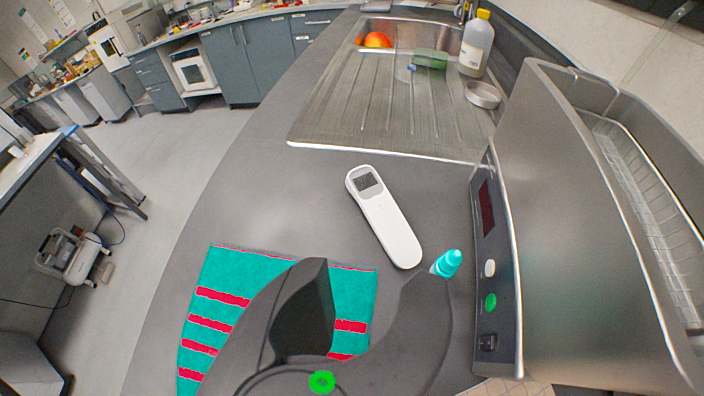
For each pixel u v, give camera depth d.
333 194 0.335
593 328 0.068
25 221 0.807
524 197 0.162
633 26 0.150
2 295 0.640
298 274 0.123
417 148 0.374
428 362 0.065
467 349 0.204
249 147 0.408
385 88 0.498
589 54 0.240
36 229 0.880
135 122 2.384
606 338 0.059
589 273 0.080
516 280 0.155
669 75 0.120
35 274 0.869
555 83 0.162
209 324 0.234
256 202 0.337
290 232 0.305
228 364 0.067
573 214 0.101
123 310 1.031
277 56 1.557
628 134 0.139
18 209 0.763
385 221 0.269
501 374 0.131
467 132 0.402
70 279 0.929
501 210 0.203
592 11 0.210
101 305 1.035
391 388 0.058
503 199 0.202
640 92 0.160
